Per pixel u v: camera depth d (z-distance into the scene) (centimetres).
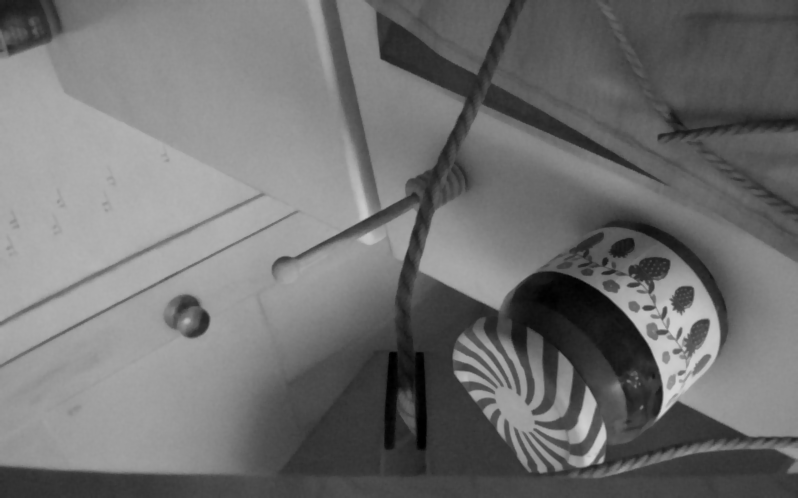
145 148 112.0
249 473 144.8
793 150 22.3
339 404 14.0
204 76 56.8
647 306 24.8
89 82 84.1
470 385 27.2
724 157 24.4
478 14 29.7
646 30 24.0
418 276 160.8
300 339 143.7
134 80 70.8
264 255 132.0
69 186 106.1
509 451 12.3
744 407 29.3
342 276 146.1
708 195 25.6
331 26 41.6
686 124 24.8
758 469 93.4
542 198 33.0
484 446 12.4
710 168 25.0
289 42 44.2
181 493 7.2
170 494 7.2
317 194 50.9
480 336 24.8
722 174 24.8
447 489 7.4
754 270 26.0
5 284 103.8
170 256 118.2
